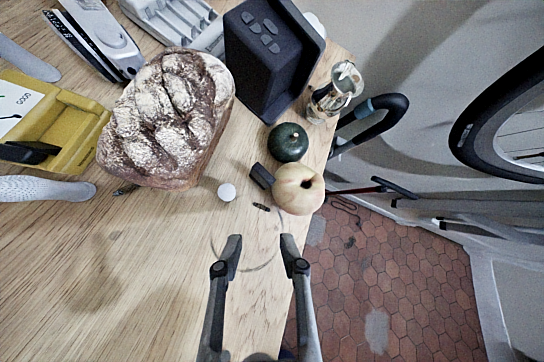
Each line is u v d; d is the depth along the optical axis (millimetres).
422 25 295
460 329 1390
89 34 146
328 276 1167
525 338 1319
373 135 471
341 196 1348
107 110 182
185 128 127
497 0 263
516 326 1351
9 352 150
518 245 1167
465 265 1560
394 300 1282
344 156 752
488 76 336
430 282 1414
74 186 161
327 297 1134
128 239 178
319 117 260
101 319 163
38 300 156
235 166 228
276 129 214
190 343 176
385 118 420
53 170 155
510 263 1431
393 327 1231
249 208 222
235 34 165
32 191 134
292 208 182
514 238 763
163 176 124
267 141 230
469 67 329
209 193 211
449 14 280
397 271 1348
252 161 238
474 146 394
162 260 182
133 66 161
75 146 164
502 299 1417
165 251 185
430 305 1363
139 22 221
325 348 1064
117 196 180
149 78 128
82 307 161
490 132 355
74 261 165
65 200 172
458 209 711
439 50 317
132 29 227
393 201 954
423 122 455
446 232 1413
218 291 75
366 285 1241
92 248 169
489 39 295
